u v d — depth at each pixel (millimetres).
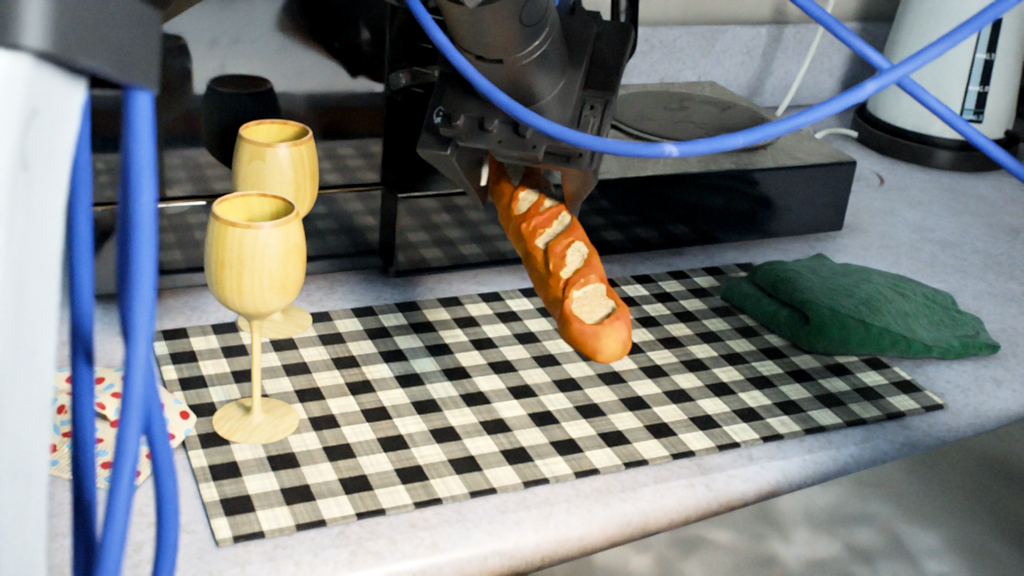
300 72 810
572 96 653
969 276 1010
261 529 619
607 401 767
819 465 731
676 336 857
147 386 276
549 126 503
